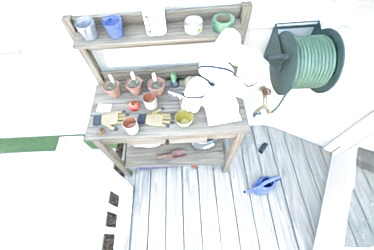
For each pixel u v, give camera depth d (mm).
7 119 1917
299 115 1800
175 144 1810
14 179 1999
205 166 1942
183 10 1006
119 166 1689
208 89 722
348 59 1239
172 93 1328
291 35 990
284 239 1613
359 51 1180
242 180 1856
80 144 987
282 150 1971
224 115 1191
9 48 1226
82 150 1021
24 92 1590
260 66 808
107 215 1784
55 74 1435
